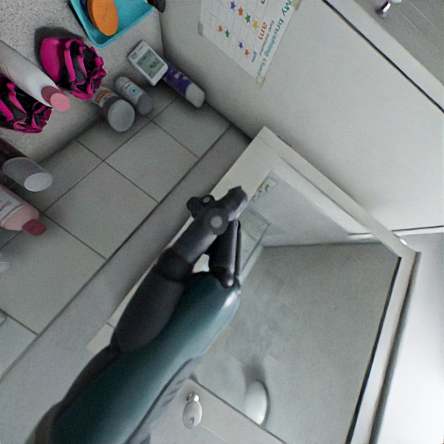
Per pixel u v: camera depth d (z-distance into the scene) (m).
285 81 0.379
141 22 0.401
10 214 0.332
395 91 0.292
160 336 0.074
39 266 0.374
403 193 0.420
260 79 0.405
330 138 0.419
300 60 0.334
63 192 0.415
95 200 0.428
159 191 0.471
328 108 0.371
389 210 0.479
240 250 0.121
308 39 0.305
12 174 0.269
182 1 0.374
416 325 0.600
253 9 0.316
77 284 0.383
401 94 0.291
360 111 0.342
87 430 0.062
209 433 0.392
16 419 0.324
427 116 0.293
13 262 0.365
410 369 0.556
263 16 0.315
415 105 0.291
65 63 0.292
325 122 0.397
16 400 0.329
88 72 0.341
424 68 0.257
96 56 0.319
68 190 0.419
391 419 0.505
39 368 0.346
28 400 0.333
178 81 0.490
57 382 0.348
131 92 0.438
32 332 0.349
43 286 0.368
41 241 0.384
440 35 0.310
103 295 0.398
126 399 0.065
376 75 0.290
